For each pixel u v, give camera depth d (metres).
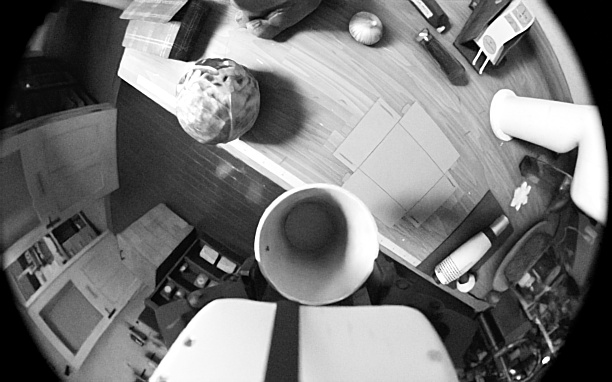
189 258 1.561
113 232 2.210
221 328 0.055
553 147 0.141
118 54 1.092
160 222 1.497
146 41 0.258
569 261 0.405
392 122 0.340
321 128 0.369
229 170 1.441
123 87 1.237
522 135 0.216
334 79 0.327
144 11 0.207
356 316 0.062
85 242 1.978
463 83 0.278
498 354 0.999
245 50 0.320
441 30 0.232
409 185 0.386
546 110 0.136
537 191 0.317
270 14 0.235
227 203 1.569
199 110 0.236
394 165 0.374
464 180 0.360
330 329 0.056
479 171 0.344
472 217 0.389
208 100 0.234
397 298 0.078
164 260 1.278
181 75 0.351
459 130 0.320
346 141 0.370
